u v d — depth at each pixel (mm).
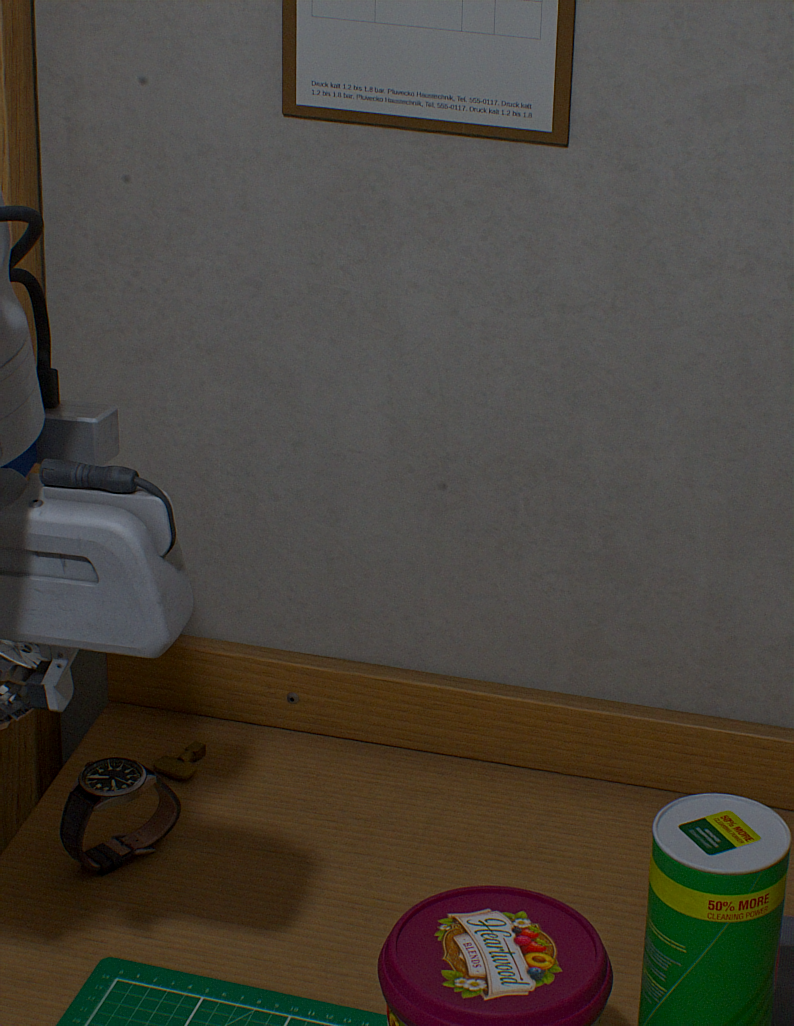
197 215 1563
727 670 1607
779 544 1561
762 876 1258
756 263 1487
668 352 1525
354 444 1604
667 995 1296
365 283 1555
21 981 1453
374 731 1670
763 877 1259
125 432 1642
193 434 1630
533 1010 1253
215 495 1645
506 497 1593
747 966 1280
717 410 1533
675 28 1440
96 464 1228
